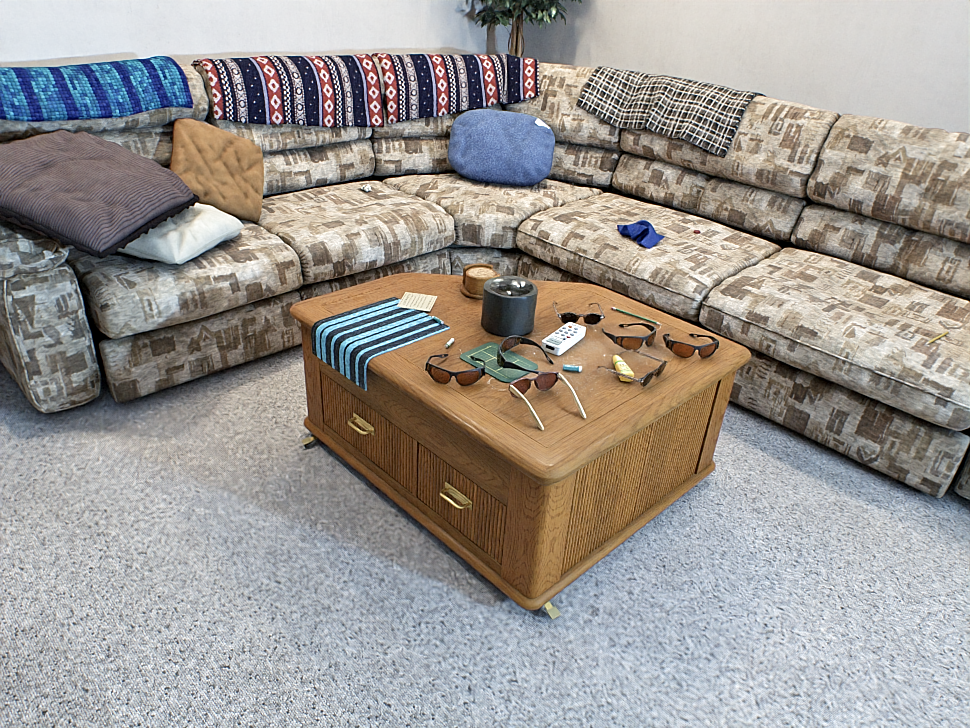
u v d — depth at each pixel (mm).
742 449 2394
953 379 2049
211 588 1746
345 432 2113
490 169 3300
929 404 2068
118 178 2124
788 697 1583
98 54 2724
